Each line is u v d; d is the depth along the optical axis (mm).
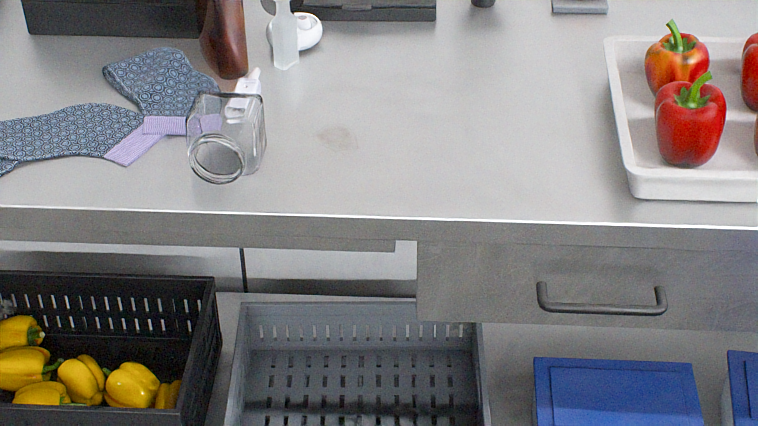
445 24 1555
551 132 1359
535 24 1553
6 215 1272
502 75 1456
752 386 1803
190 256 2152
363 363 1992
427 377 1960
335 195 1270
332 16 1559
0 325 1972
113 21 1522
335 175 1299
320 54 1499
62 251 2163
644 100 1402
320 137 1356
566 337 2050
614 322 1335
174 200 1266
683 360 2005
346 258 2133
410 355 2000
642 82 1433
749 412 1767
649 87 1376
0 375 1911
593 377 1820
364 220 1246
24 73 1469
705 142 1252
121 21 1521
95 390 1884
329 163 1316
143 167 1313
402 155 1327
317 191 1276
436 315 1344
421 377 1960
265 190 1279
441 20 1564
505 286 1310
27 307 1996
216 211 1252
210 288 1914
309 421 1888
